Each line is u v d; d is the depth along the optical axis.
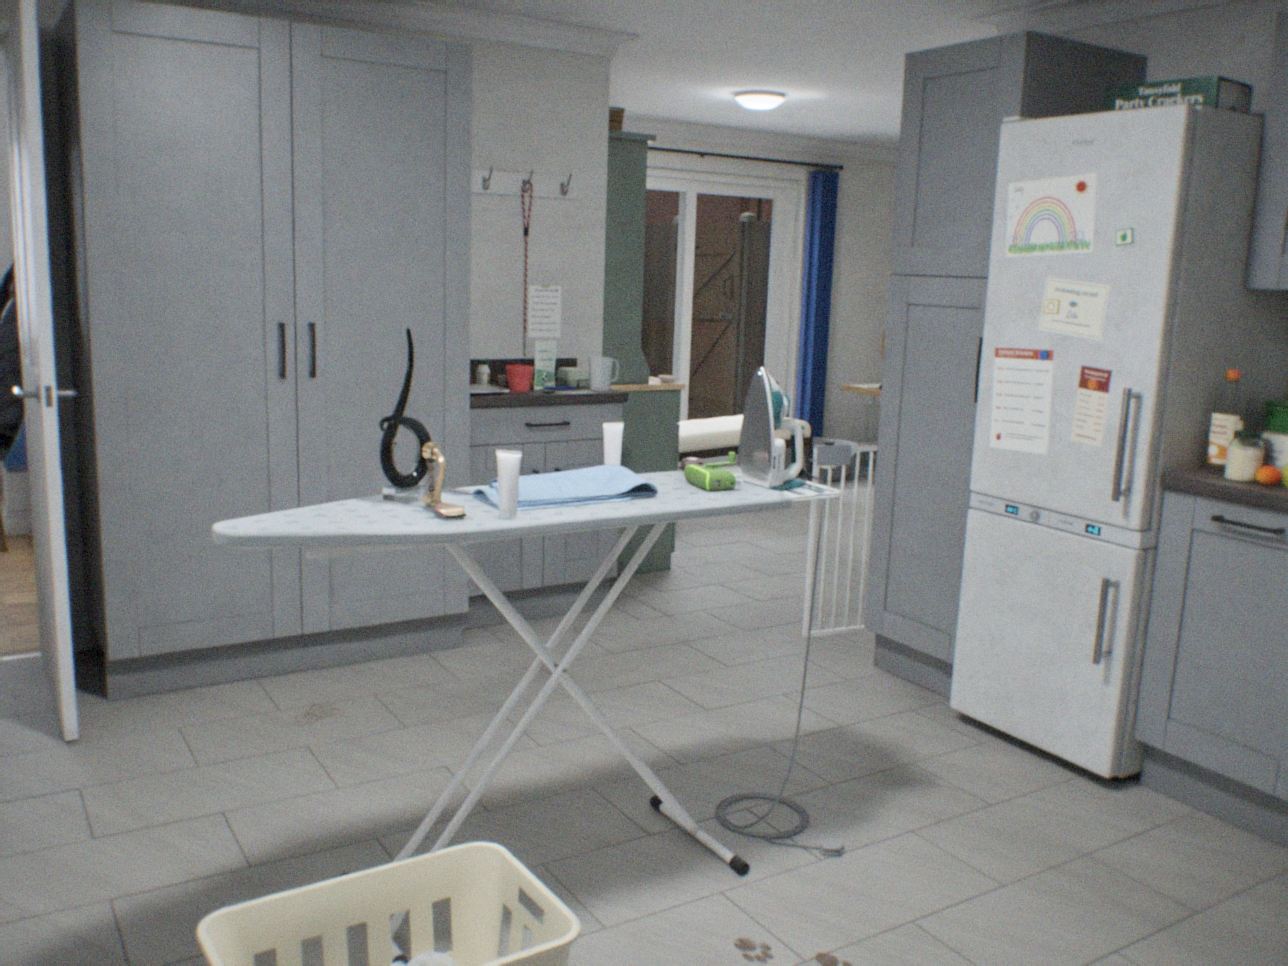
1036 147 3.180
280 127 3.453
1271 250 2.978
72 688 3.203
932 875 2.681
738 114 6.855
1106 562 3.081
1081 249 3.078
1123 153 2.948
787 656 4.190
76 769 3.063
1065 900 2.586
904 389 3.821
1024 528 3.312
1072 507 3.164
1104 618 3.038
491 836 2.795
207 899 2.471
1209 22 3.403
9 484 5.484
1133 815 3.014
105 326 3.293
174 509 3.497
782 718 3.605
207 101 3.340
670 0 3.992
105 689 3.634
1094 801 3.091
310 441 3.674
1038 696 3.309
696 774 3.182
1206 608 2.943
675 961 2.312
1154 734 3.087
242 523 2.107
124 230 3.284
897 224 3.780
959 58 3.503
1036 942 2.417
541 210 4.614
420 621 4.061
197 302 3.426
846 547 5.900
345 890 2.076
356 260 3.660
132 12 3.184
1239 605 2.865
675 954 2.336
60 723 3.322
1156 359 2.913
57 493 3.095
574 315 4.778
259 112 3.423
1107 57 3.484
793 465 2.766
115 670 3.536
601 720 2.588
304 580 3.745
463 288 3.859
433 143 3.725
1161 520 3.026
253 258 3.490
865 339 8.621
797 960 2.330
